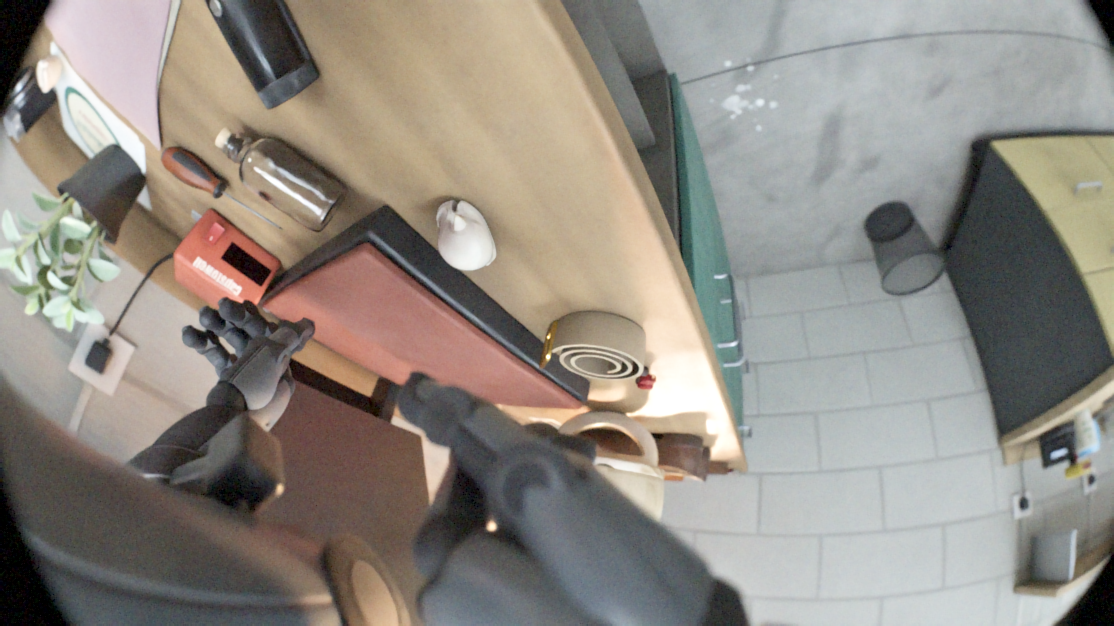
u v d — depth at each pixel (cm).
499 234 23.4
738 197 117.8
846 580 71.8
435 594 5.5
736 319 57.0
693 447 62.7
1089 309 27.2
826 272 133.8
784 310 136.1
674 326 29.7
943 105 63.1
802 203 112.1
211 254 25.7
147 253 29.6
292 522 25.8
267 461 6.9
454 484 8.4
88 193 14.7
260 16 9.2
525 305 31.2
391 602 7.8
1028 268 50.6
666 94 67.6
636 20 67.1
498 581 5.3
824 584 74.9
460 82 14.2
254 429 7.4
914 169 84.4
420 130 16.8
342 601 5.7
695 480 117.7
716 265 72.4
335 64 13.4
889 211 101.5
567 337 29.5
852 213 108.6
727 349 73.4
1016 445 56.3
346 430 40.8
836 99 77.0
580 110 14.7
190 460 8.6
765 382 124.6
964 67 50.8
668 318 28.8
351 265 22.4
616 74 48.0
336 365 57.2
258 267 30.4
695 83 86.5
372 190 21.4
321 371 54.3
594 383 46.4
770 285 145.8
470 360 34.7
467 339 29.8
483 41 12.3
